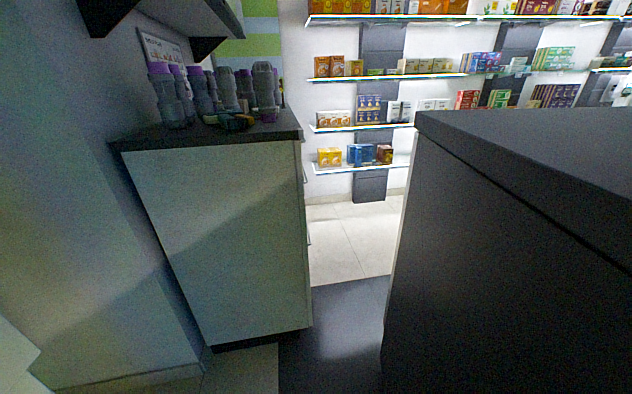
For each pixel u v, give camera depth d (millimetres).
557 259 166
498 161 230
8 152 438
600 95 1917
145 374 802
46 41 392
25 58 382
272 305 834
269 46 1419
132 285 629
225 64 1423
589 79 1896
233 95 775
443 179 354
